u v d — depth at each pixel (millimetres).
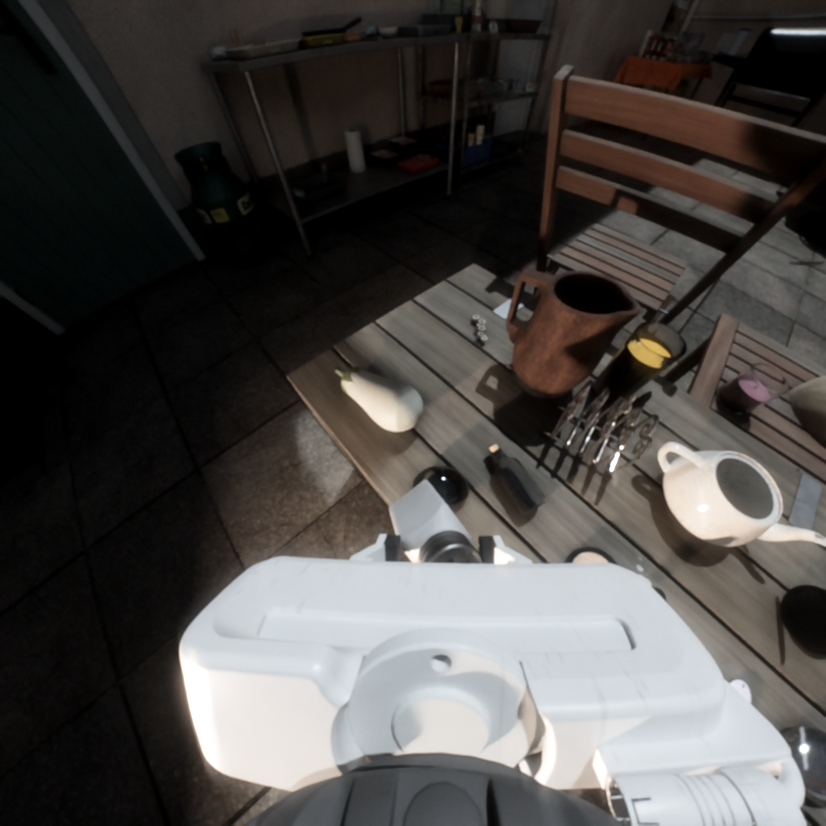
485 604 109
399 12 1424
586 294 375
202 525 865
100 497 908
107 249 1319
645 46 2463
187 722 608
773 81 2405
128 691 633
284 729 72
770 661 269
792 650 271
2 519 857
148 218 1364
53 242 1143
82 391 1159
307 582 122
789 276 1556
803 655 268
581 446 414
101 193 1164
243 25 1091
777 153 303
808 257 1688
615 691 70
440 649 76
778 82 2386
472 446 417
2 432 950
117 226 1290
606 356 503
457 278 627
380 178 1717
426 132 2098
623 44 2706
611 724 66
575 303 395
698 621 295
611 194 522
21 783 527
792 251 1720
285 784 74
